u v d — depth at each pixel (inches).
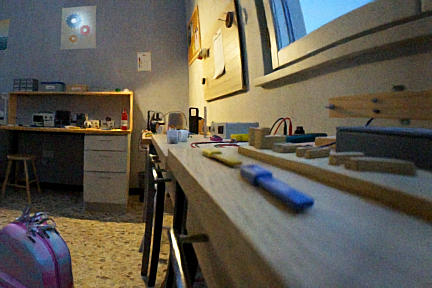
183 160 11.96
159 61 115.21
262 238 3.16
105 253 57.47
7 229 34.03
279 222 3.59
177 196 19.52
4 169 115.66
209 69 72.34
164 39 115.67
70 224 76.17
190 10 102.60
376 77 14.24
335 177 4.94
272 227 3.46
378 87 14.12
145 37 117.05
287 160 8.01
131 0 119.53
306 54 25.55
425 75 12.26
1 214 79.34
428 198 3.48
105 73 118.39
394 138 6.12
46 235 31.91
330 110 12.43
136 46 117.32
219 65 62.01
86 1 122.83
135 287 41.73
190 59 105.37
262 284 2.43
